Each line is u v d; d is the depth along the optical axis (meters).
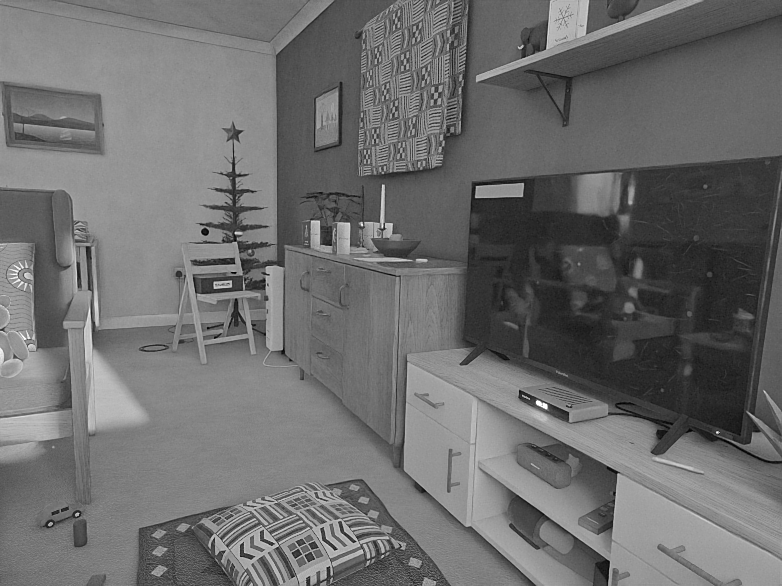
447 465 1.702
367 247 3.035
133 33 4.182
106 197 4.256
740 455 1.166
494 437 1.622
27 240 2.153
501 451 1.643
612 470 1.647
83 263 3.477
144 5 3.883
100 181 4.222
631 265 1.286
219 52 4.472
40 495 1.867
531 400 1.407
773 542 0.865
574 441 1.220
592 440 1.210
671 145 1.434
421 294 1.957
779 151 1.212
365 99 2.896
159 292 4.530
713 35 1.331
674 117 1.424
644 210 1.250
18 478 1.979
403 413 1.998
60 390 1.733
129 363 3.438
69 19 3.994
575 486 1.472
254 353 3.720
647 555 1.067
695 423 1.164
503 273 1.707
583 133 1.692
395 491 1.941
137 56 4.215
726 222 1.089
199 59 4.412
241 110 4.614
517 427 1.659
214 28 4.291
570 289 1.459
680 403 1.192
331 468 2.100
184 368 3.361
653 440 1.225
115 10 4.012
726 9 1.171
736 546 0.915
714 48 1.330
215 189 4.226
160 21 4.186
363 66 2.898
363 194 2.864
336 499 1.658
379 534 1.522
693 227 1.148
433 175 2.483
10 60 3.877
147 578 1.448
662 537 1.036
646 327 1.257
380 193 2.982
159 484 1.950
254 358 3.632
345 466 2.120
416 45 2.404
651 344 1.248
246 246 4.091
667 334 1.211
